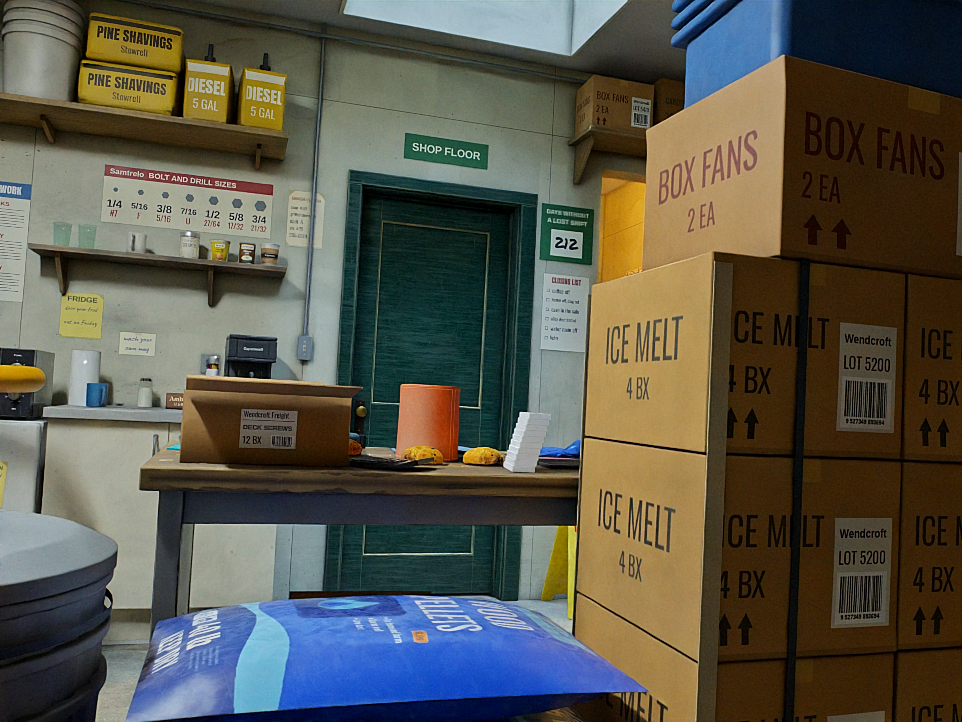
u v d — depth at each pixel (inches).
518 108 165.16
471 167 161.74
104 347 140.99
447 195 159.63
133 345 142.32
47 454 117.35
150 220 143.71
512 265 166.21
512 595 161.11
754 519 44.81
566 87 168.46
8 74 127.98
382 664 40.39
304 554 150.11
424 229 163.47
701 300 45.53
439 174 159.82
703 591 43.56
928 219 49.81
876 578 47.20
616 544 53.54
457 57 159.18
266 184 149.84
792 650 45.17
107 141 142.02
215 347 146.46
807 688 45.66
